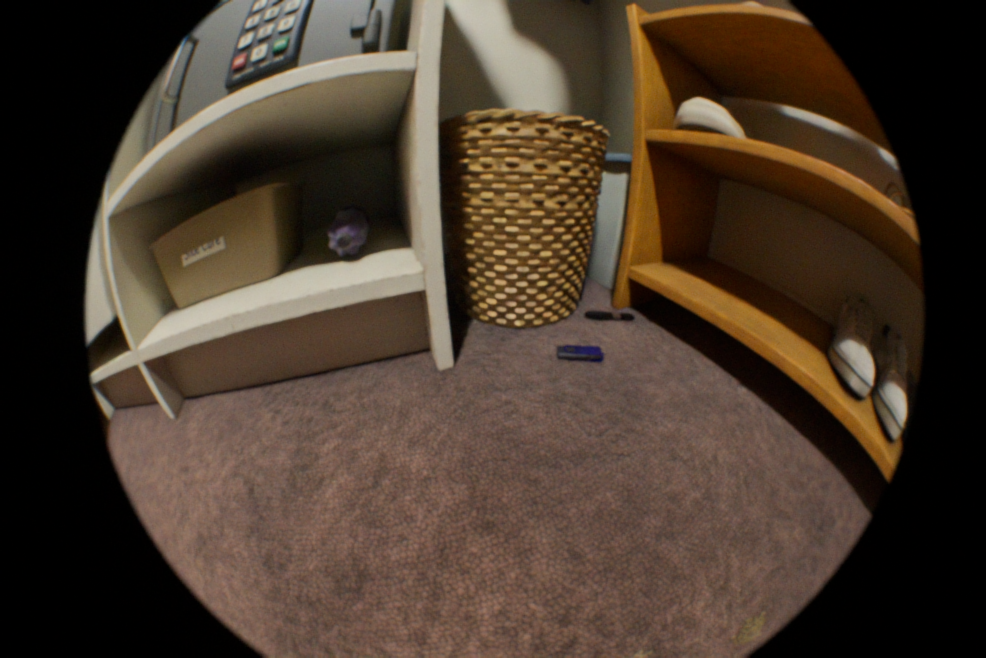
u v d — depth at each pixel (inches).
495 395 9.55
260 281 7.98
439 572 3.97
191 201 6.90
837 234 6.65
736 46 4.24
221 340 6.77
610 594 3.24
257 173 13.08
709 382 9.50
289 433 6.80
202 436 4.85
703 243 17.33
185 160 3.05
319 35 4.09
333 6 3.33
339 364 10.18
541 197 9.89
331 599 2.43
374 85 5.65
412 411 8.66
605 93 23.25
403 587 3.41
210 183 8.16
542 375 10.54
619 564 3.96
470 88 18.72
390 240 12.49
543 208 10.23
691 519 4.56
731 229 16.24
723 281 13.03
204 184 7.48
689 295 10.78
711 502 4.81
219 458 4.55
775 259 12.88
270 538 3.20
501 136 8.61
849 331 4.26
